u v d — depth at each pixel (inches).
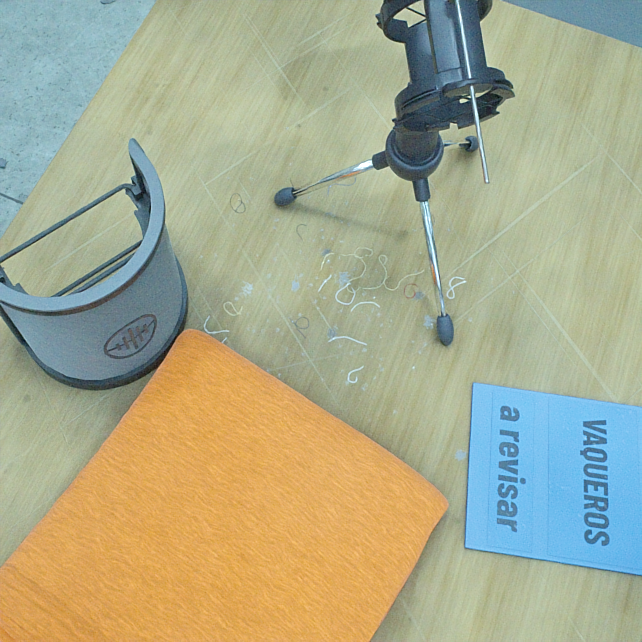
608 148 24.56
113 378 20.67
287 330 21.81
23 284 22.26
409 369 21.38
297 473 18.99
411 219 23.37
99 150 24.22
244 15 26.62
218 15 26.60
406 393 21.09
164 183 23.76
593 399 21.11
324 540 18.64
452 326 21.34
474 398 20.97
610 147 24.58
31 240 19.22
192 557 18.34
